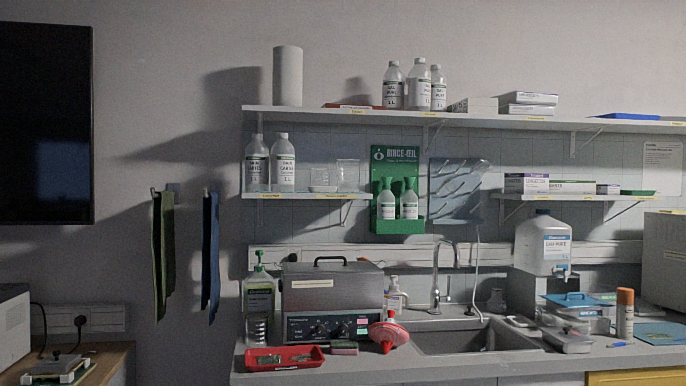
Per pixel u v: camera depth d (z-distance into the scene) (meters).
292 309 1.421
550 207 2.025
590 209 2.058
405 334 1.374
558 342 1.418
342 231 1.875
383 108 1.669
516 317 1.750
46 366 1.360
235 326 1.825
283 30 1.810
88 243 1.723
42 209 1.611
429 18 1.907
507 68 1.973
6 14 1.647
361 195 1.623
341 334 1.450
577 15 2.017
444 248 1.905
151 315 1.770
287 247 1.797
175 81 1.751
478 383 1.336
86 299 1.729
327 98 1.850
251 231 1.814
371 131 1.878
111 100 1.716
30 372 1.369
